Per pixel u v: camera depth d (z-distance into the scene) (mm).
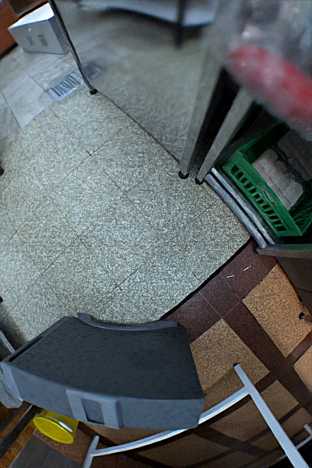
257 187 552
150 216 819
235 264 810
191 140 502
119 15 204
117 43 317
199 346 795
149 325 756
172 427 320
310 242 513
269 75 143
